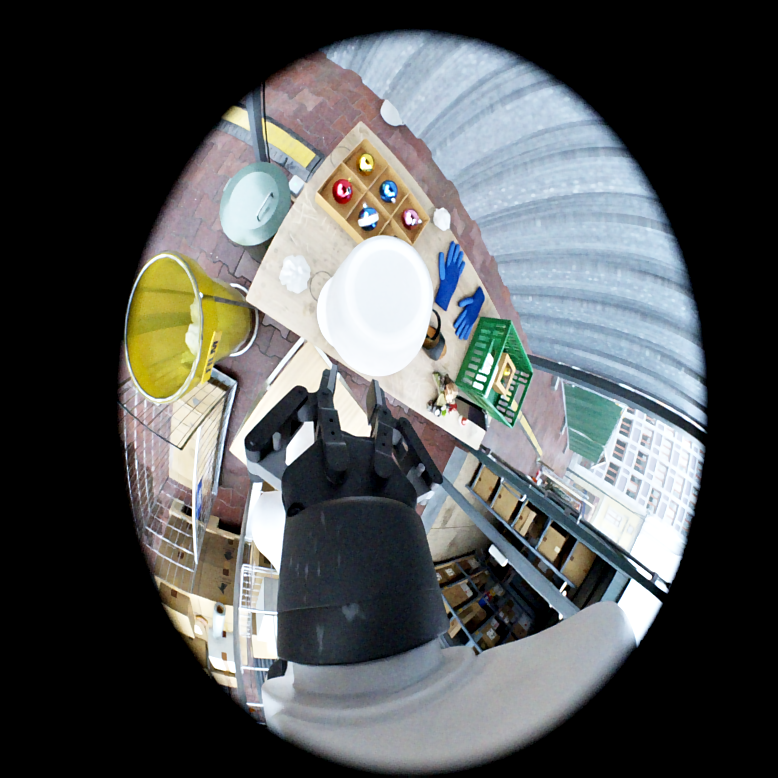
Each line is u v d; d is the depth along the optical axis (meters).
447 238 0.624
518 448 3.806
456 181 0.464
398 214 0.504
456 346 0.793
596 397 3.372
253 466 0.079
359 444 0.119
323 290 0.454
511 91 0.159
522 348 0.804
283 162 0.705
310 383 0.563
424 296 0.239
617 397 0.629
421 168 1.203
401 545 0.061
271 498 0.274
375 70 0.195
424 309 0.241
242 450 0.479
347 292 0.209
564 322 0.665
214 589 0.628
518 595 3.927
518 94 0.155
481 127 0.270
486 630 2.079
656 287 0.220
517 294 0.745
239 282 0.828
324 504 0.063
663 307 0.227
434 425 2.089
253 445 0.077
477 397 0.791
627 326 0.397
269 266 0.369
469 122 0.276
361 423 0.705
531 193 0.347
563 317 0.632
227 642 0.565
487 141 0.295
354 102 0.742
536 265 0.546
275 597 0.530
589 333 0.584
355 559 0.051
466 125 0.286
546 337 0.838
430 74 0.189
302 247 0.401
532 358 1.047
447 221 0.555
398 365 0.316
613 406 3.028
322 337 0.501
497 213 0.485
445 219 0.546
